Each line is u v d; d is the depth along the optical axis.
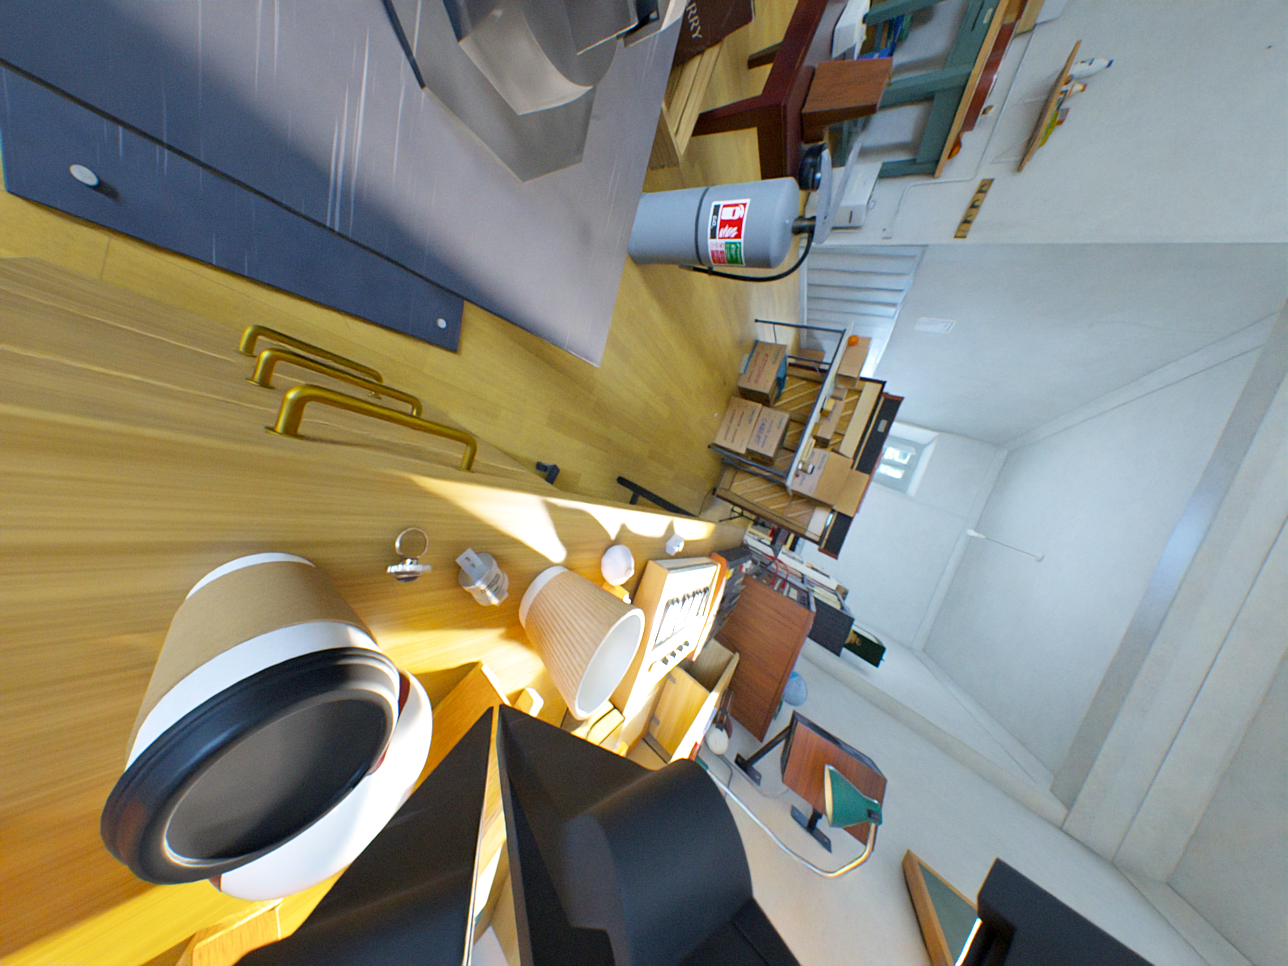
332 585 0.153
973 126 2.064
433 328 0.765
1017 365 3.052
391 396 0.364
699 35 0.948
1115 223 1.897
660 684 0.963
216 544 0.140
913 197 2.457
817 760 0.977
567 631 0.272
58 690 0.120
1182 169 1.793
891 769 1.522
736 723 1.327
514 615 0.316
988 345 2.985
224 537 0.141
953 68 1.911
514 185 0.292
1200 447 2.074
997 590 3.482
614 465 1.610
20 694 0.114
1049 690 2.433
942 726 2.041
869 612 5.029
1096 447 2.918
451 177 0.253
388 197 0.228
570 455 1.320
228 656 0.101
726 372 2.439
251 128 0.176
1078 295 2.243
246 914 0.197
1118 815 1.629
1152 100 1.885
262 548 0.152
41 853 0.129
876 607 4.992
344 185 0.210
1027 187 2.122
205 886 0.178
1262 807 1.316
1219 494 1.607
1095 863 1.548
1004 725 2.706
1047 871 1.328
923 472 4.914
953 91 1.975
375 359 0.704
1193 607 1.588
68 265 0.417
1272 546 1.504
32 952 0.135
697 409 2.222
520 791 0.067
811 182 1.094
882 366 4.004
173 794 0.081
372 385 0.346
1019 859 1.320
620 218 0.404
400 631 0.223
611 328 1.272
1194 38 1.832
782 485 2.887
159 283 0.472
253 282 0.540
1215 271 1.811
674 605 0.594
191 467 0.128
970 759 1.920
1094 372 2.754
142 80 0.149
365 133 0.210
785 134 0.970
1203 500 1.664
